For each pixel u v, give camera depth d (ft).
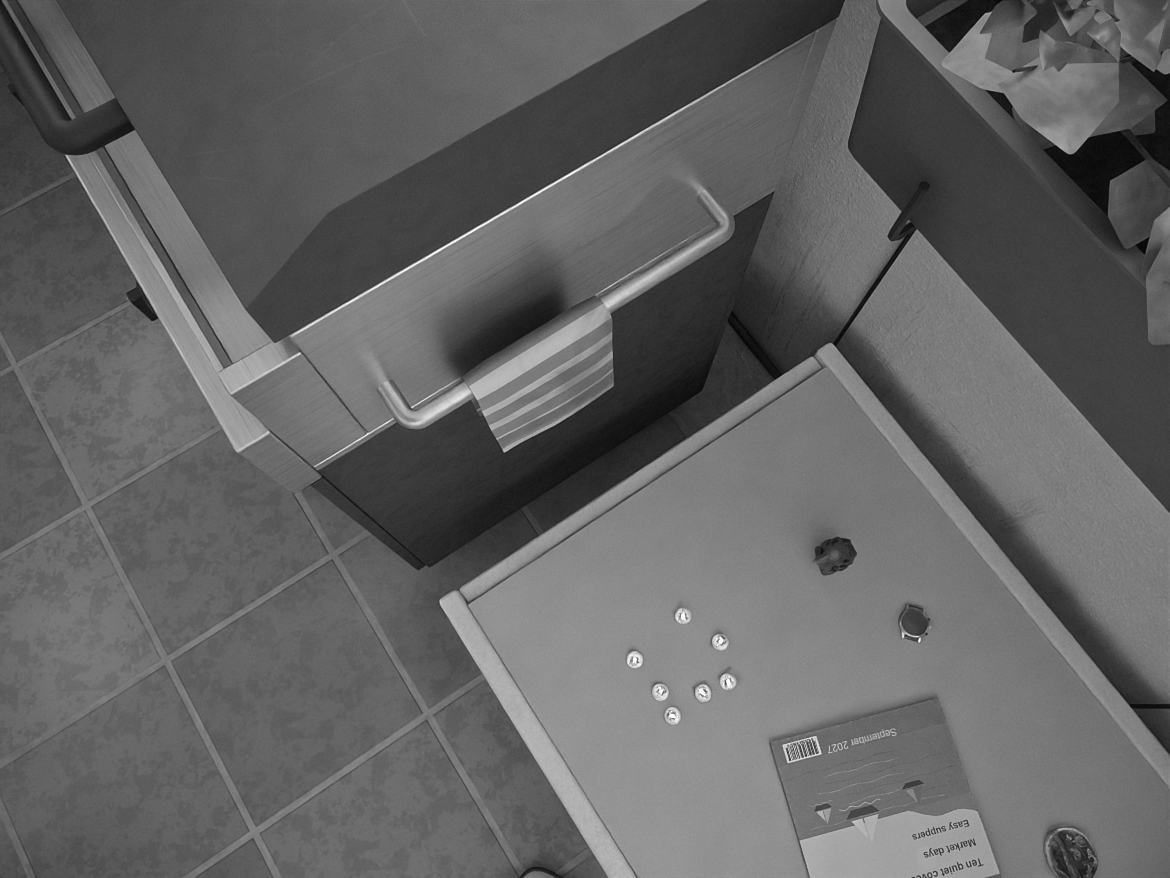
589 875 4.139
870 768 3.295
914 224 2.179
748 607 3.493
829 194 3.493
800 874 3.210
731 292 3.382
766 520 3.588
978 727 3.355
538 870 4.088
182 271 2.124
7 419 4.816
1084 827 3.245
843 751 3.313
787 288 4.258
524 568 3.516
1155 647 3.294
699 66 1.882
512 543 4.611
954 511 3.561
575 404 2.646
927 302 3.327
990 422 3.408
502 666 3.395
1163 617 3.152
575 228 2.171
